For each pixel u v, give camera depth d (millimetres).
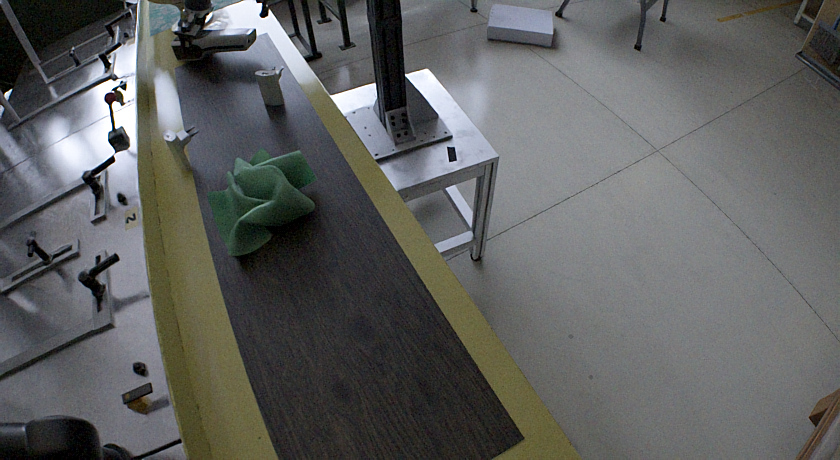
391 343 481
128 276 475
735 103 1991
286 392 448
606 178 1669
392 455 405
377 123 1172
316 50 2247
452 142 1128
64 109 729
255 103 768
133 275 476
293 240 573
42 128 697
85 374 396
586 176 1679
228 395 446
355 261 549
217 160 678
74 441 261
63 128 686
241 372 463
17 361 393
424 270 539
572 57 2224
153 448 352
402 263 545
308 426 425
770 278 1340
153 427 365
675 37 2416
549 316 1325
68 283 470
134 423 366
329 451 409
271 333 492
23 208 560
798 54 2399
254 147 692
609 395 1155
